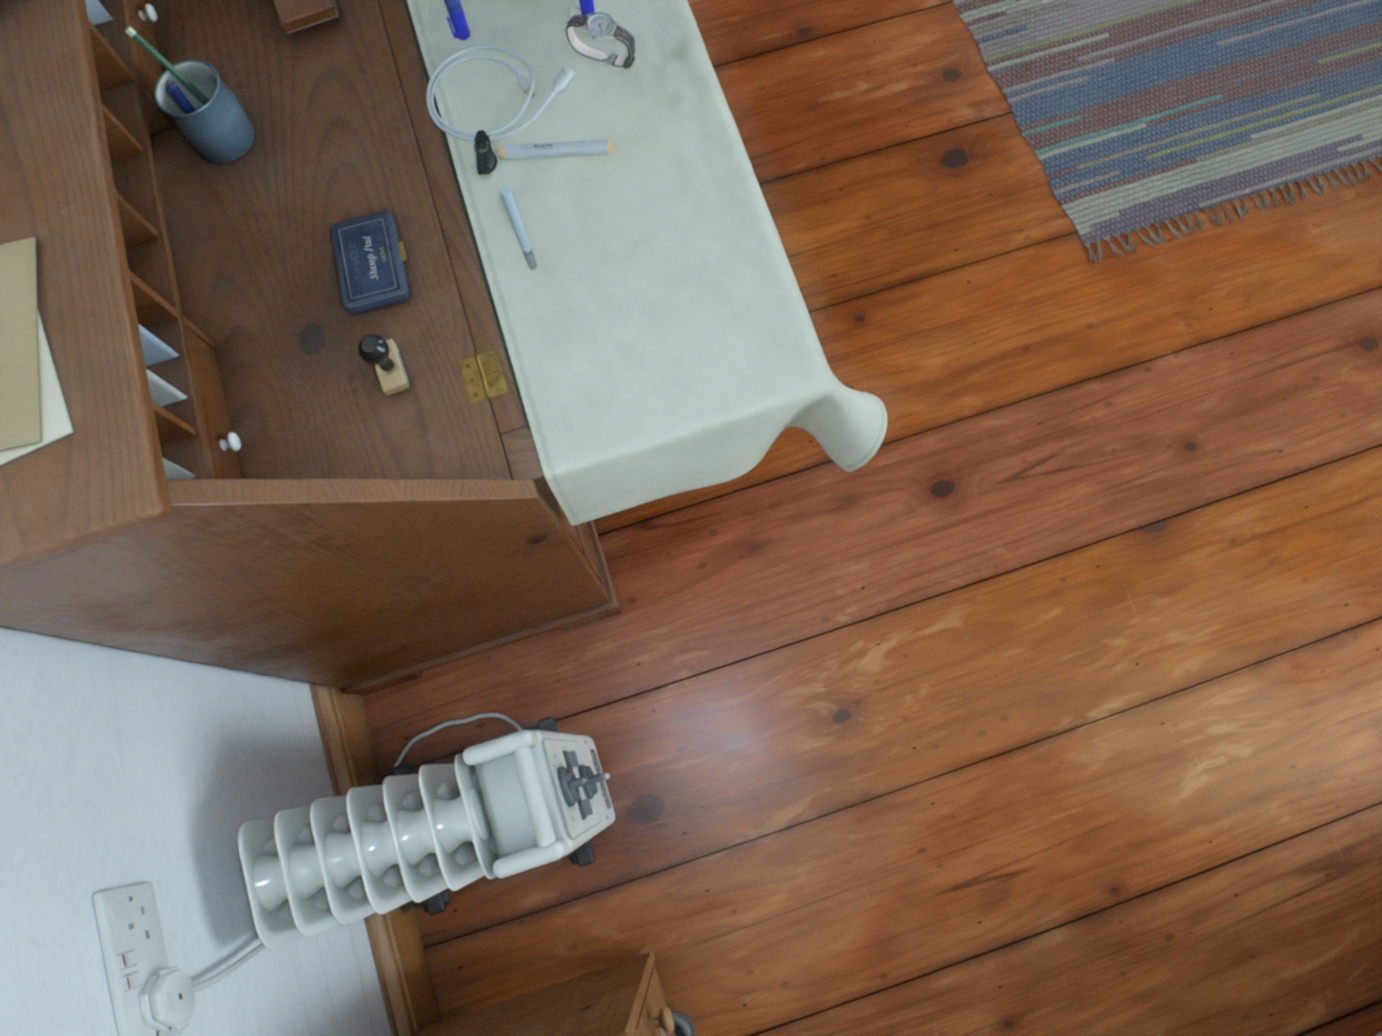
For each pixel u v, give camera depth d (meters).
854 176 1.870
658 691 1.641
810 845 1.579
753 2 1.970
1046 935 1.540
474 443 0.951
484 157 0.992
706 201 1.010
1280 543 1.687
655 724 1.628
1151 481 1.717
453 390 0.965
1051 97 1.902
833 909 1.555
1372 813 1.575
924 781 1.601
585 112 1.038
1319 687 1.626
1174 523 1.698
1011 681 1.637
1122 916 1.544
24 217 0.704
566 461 0.943
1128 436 1.738
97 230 0.701
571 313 0.981
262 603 0.967
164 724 1.045
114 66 0.942
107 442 0.661
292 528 0.794
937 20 1.954
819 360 0.964
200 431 0.876
